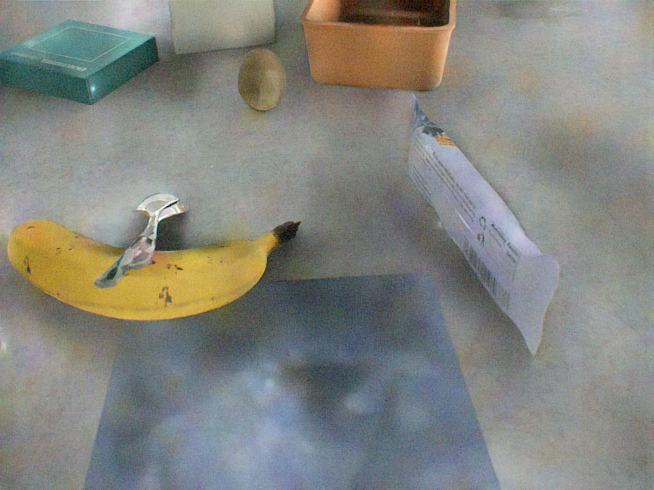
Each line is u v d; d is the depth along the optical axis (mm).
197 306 323
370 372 305
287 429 282
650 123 480
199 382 304
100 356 320
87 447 280
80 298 320
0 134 505
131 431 285
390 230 390
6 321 342
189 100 540
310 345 319
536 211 400
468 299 341
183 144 482
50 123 516
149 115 521
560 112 499
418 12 667
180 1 590
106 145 485
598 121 486
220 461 272
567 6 679
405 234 386
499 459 269
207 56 612
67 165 464
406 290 348
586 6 676
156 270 320
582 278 352
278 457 272
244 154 467
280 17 689
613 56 576
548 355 310
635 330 321
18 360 321
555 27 635
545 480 261
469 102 518
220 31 613
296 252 377
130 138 492
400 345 317
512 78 549
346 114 509
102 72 542
